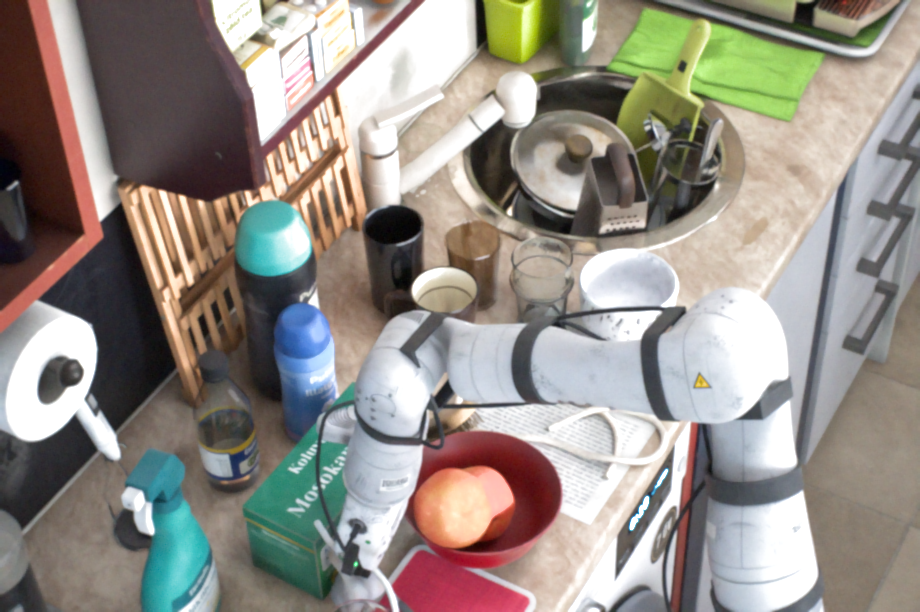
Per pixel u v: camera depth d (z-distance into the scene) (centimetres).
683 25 262.5
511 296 222.4
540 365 145.6
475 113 230.3
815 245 250.5
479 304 221.5
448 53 253.5
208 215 205.0
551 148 246.5
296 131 216.7
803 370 274.6
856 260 283.3
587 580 192.9
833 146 242.8
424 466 192.4
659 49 259.7
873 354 337.8
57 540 195.4
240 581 190.4
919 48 260.2
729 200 234.5
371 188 230.9
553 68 258.3
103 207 189.1
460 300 215.7
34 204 135.7
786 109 248.8
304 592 189.1
